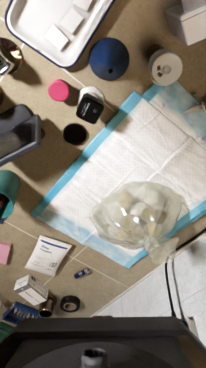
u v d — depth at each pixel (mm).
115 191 711
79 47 526
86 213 745
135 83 576
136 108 592
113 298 953
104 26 520
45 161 667
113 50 520
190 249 819
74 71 561
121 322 166
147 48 541
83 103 524
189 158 658
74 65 555
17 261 846
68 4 498
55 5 499
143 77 570
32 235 792
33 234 790
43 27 516
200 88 584
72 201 724
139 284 908
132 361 88
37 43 525
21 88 576
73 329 156
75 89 579
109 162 666
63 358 90
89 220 759
